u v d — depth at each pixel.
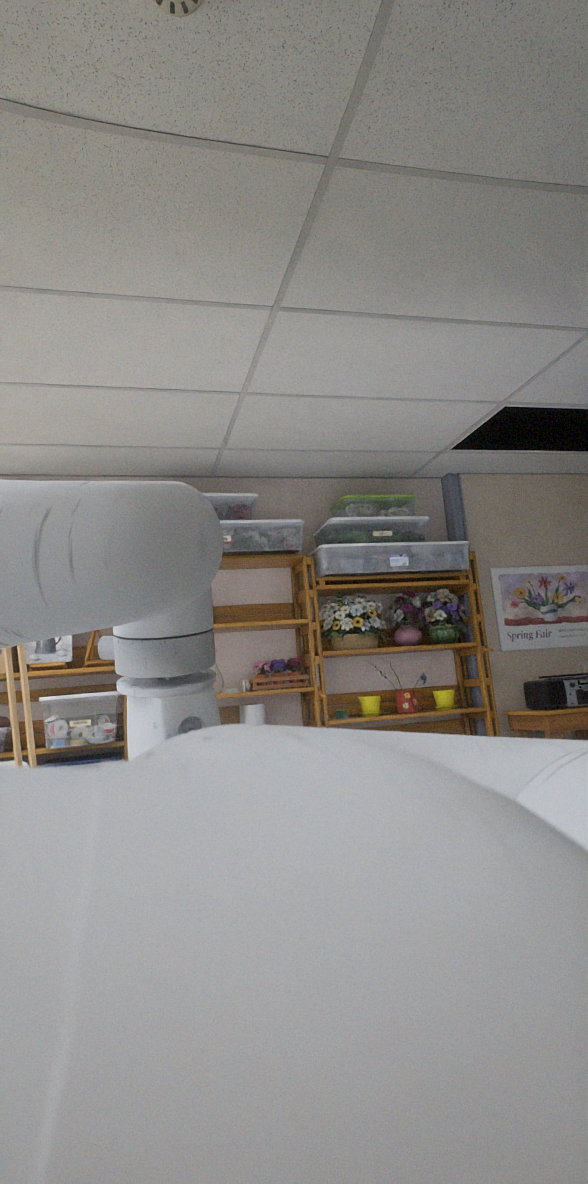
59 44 1.317
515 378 2.837
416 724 3.747
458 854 0.071
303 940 0.058
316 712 3.341
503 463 3.933
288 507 3.831
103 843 0.063
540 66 1.438
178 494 0.374
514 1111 0.053
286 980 0.055
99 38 1.307
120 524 0.326
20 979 0.051
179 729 0.478
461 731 3.806
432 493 4.082
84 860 0.061
